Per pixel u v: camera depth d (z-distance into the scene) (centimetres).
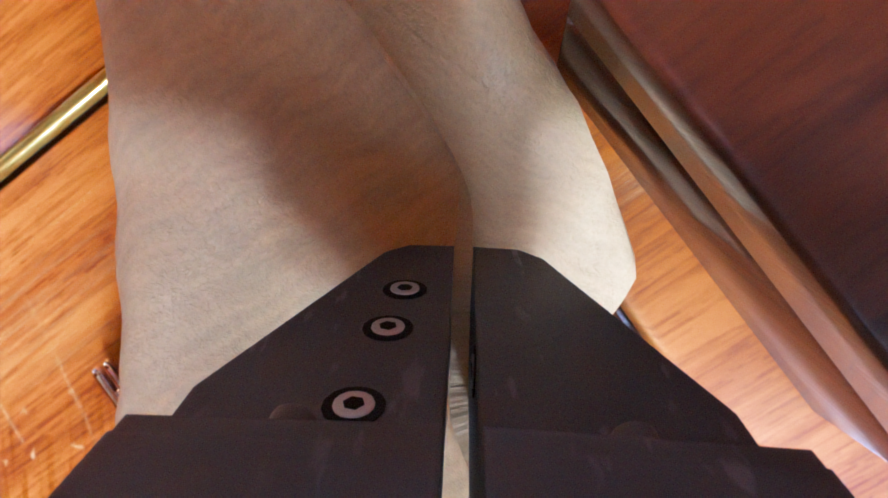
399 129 12.7
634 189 14.8
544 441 5.9
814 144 8.2
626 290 13.5
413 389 7.8
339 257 13.9
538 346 9.0
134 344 12.4
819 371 11.4
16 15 17.1
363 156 13.0
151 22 11.7
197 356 12.5
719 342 14.7
